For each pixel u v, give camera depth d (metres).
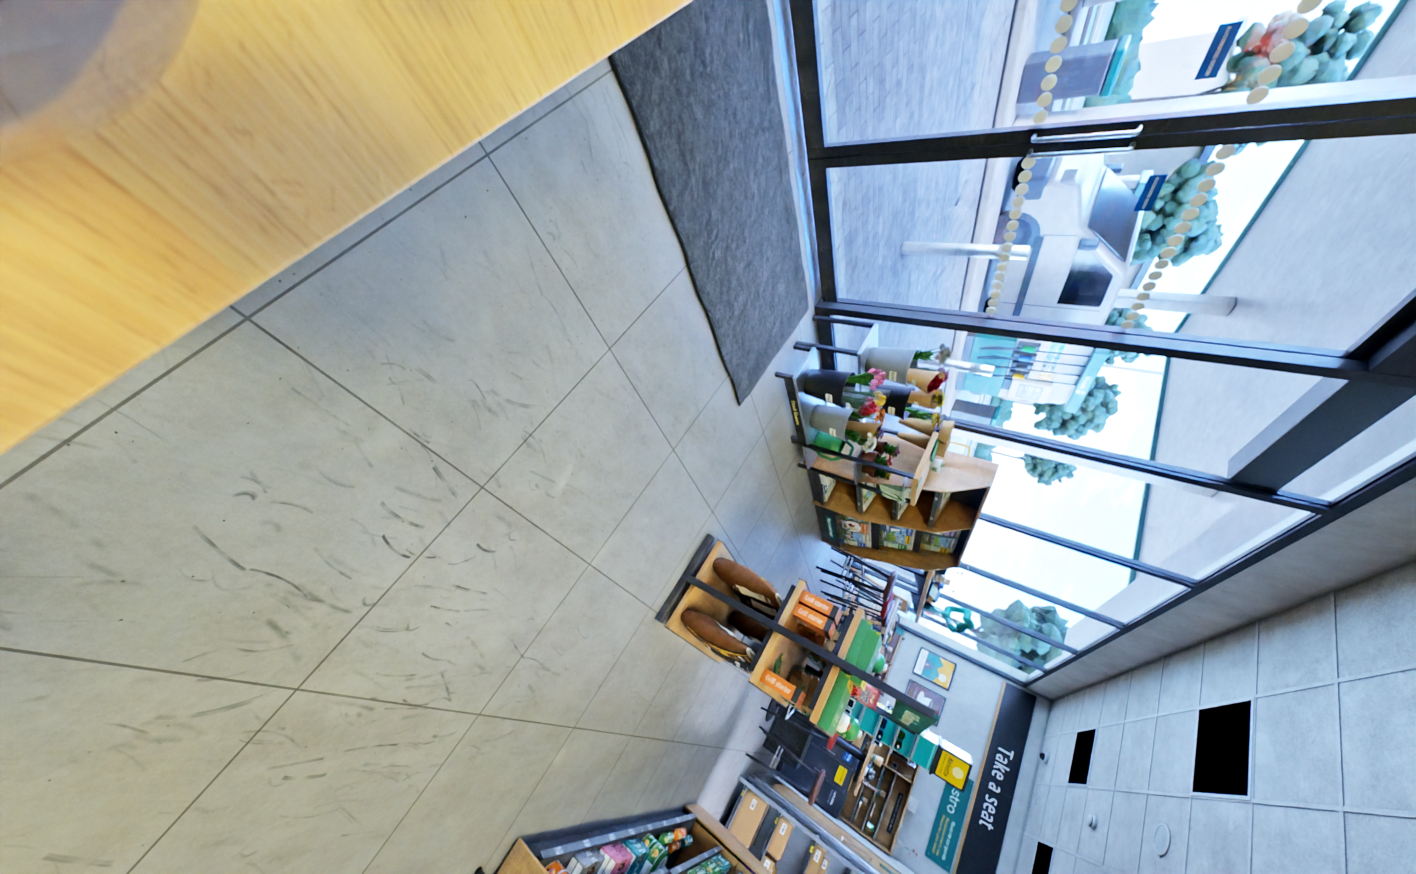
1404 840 1.681
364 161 0.184
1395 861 1.686
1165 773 3.195
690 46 1.366
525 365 1.232
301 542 0.930
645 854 2.406
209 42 0.145
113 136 0.136
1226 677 2.928
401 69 0.185
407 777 1.311
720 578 2.422
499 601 1.398
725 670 3.295
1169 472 2.319
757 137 1.762
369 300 0.904
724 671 3.283
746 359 2.201
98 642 0.741
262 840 1.038
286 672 0.977
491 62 0.211
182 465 0.760
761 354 2.310
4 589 0.651
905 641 7.032
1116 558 3.093
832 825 5.063
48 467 0.652
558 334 1.289
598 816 2.347
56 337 0.138
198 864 0.948
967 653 6.700
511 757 1.656
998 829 5.504
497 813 1.684
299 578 0.946
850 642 1.926
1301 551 2.271
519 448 1.295
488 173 1.015
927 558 4.090
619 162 1.288
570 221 1.216
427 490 1.113
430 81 0.194
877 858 4.878
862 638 1.948
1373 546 2.055
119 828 0.829
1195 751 2.960
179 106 0.144
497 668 1.473
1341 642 2.216
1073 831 4.225
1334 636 2.260
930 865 5.500
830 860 4.313
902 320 2.433
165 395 0.722
